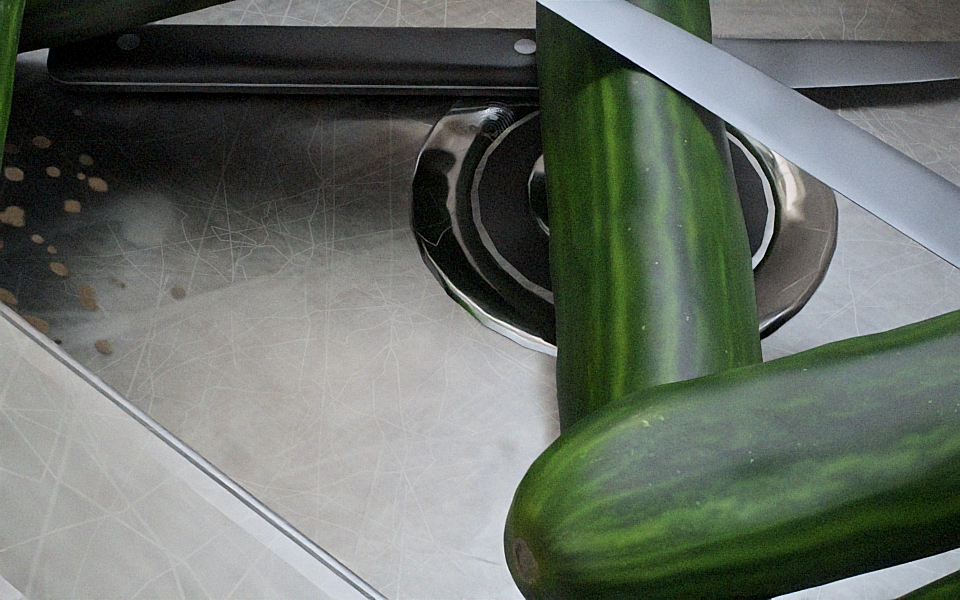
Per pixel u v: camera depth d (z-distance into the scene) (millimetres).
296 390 457
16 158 500
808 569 372
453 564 430
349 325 469
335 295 475
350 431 451
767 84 462
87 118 509
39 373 210
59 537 198
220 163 500
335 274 479
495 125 509
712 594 367
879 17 540
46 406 208
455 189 495
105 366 460
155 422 211
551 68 480
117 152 502
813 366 383
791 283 479
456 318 472
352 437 450
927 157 508
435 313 472
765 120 456
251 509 201
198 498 201
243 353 464
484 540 434
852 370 383
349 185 497
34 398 208
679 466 366
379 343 466
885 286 481
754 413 375
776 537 368
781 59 521
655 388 380
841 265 485
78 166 499
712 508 365
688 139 449
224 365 461
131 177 497
